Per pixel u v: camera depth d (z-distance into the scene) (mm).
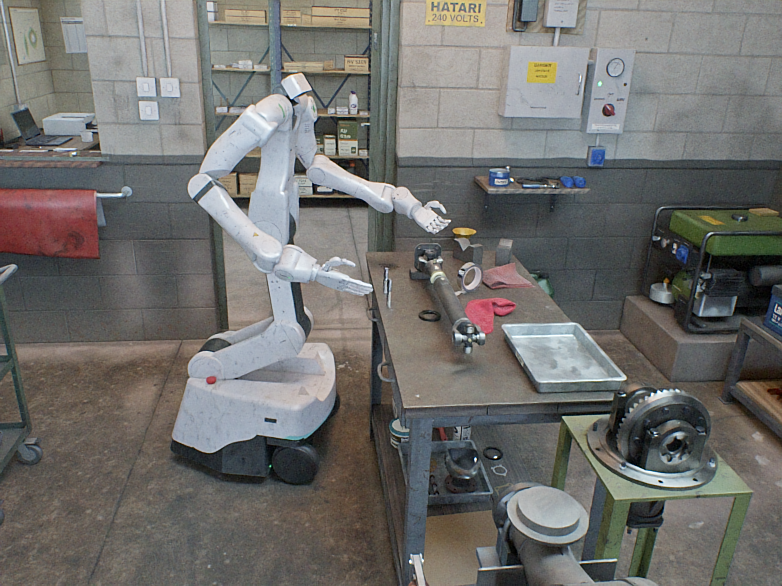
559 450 1608
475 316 2075
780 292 2935
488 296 2249
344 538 2342
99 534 2321
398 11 3311
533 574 1002
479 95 3391
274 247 2006
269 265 2028
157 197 3399
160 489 2551
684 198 3750
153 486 2566
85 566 2186
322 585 2144
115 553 2242
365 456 2785
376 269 2458
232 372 2607
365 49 6243
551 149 3548
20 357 3478
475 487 2348
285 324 2501
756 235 3243
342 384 3328
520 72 3250
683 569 2258
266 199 2320
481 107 3416
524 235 3722
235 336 2734
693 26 3385
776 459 2859
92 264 3494
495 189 3283
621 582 878
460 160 3512
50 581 2124
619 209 3728
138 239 3475
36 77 5682
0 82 5015
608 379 1664
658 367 3562
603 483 1367
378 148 3678
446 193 3573
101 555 2232
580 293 3908
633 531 2421
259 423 2489
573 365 1804
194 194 2053
